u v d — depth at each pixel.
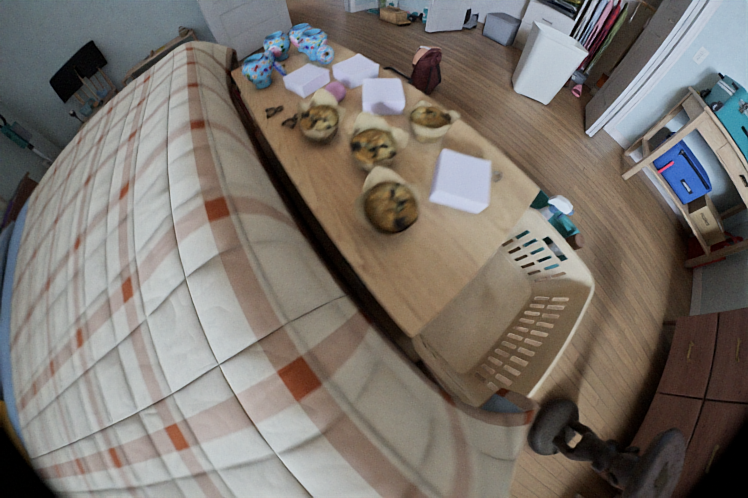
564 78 0.948
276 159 0.960
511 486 0.247
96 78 0.731
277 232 0.237
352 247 0.305
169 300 0.140
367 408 0.121
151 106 0.322
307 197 0.345
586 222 0.761
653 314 0.460
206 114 0.288
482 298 0.647
